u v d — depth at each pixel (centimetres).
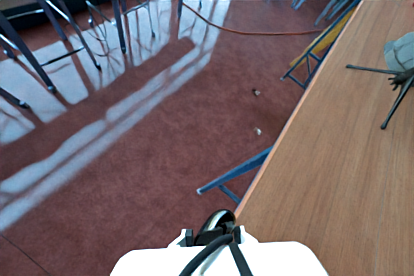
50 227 110.2
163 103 164.0
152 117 155.7
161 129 153.8
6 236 104.6
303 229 39.2
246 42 231.5
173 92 171.5
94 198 121.4
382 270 40.7
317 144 50.1
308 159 47.2
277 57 237.2
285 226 38.4
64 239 109.7
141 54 178.5
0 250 102.2
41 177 118.3
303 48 261.9
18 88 135.6
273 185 41.4
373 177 50.9
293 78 212.0
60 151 126.7
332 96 60.3
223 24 232.8
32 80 140.5
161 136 151.3
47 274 102.8
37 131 127.9
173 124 158.6
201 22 222.3
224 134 169.0
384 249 42.8
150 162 140.6
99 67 157.6
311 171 45.9
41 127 129.5
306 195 42.8
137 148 142.0
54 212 113.2
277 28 263.6
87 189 122.3
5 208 108.7
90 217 116.9
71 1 167.6
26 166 118.6
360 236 42.4
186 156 150.6
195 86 181.5
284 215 39.3
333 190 45.5
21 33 152.8
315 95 58.2
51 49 154.4
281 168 43.8
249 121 183.1
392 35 89.7
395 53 73.9
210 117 172.1
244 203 38.3
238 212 37.6
